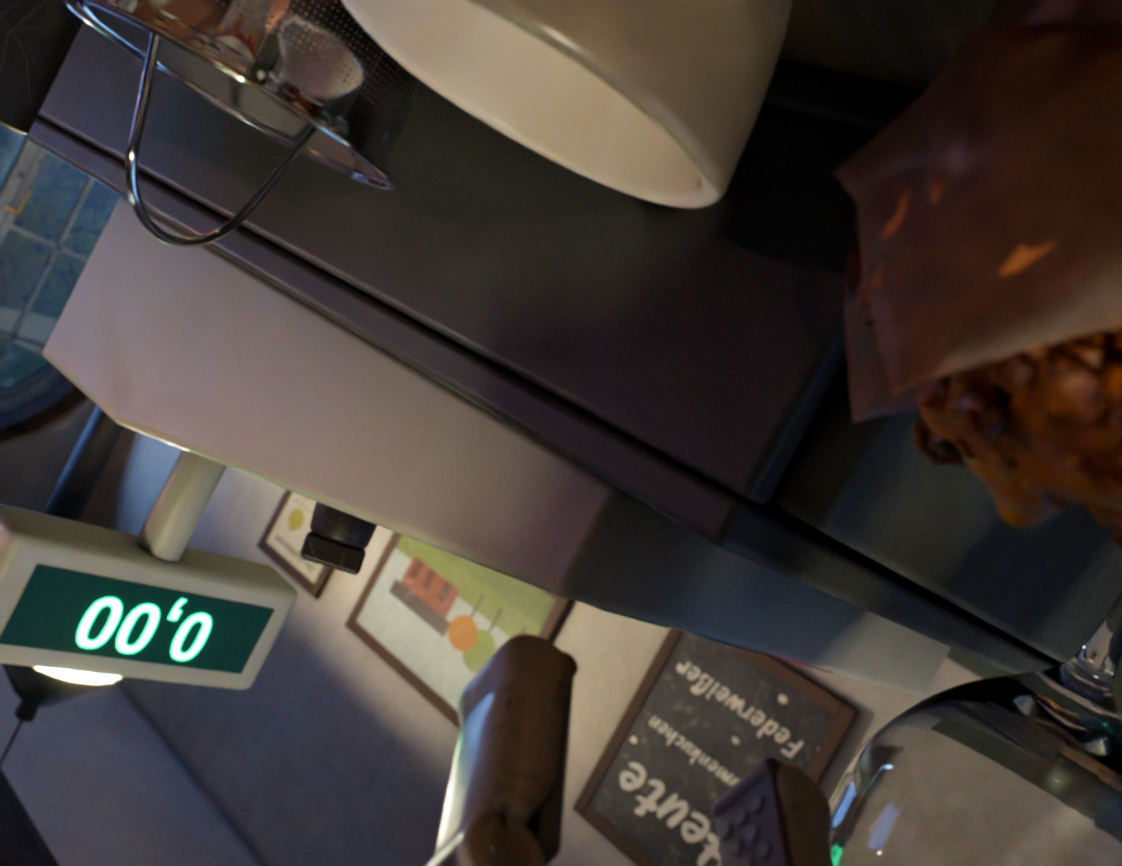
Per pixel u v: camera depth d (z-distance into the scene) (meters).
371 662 3.284
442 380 0.301
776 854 0.165
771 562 0.258
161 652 0.547
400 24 0.196
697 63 0.152
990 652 0.418
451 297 0.307
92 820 3.095
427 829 2.999
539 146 0.214
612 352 0.268
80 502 3.815
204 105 0.413
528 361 0.283
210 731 3.626
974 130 0.113
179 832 3.263
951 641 0.379
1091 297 0.099
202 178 0.400
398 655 3.203
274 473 0.378
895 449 0.248
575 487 0.301
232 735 3.558
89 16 0.231
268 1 0.199
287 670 3.488
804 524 0.638
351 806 3.181
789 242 0.247
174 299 0.444
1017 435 0.121
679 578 0.333
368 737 3.213
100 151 0.455
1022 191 0.106
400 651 3.202
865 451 0.239
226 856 3.270
